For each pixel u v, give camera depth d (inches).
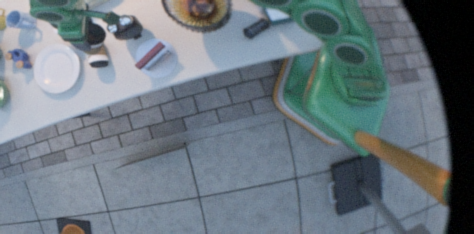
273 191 56.31
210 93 59.29
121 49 38.27
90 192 82.37
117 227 80.56
